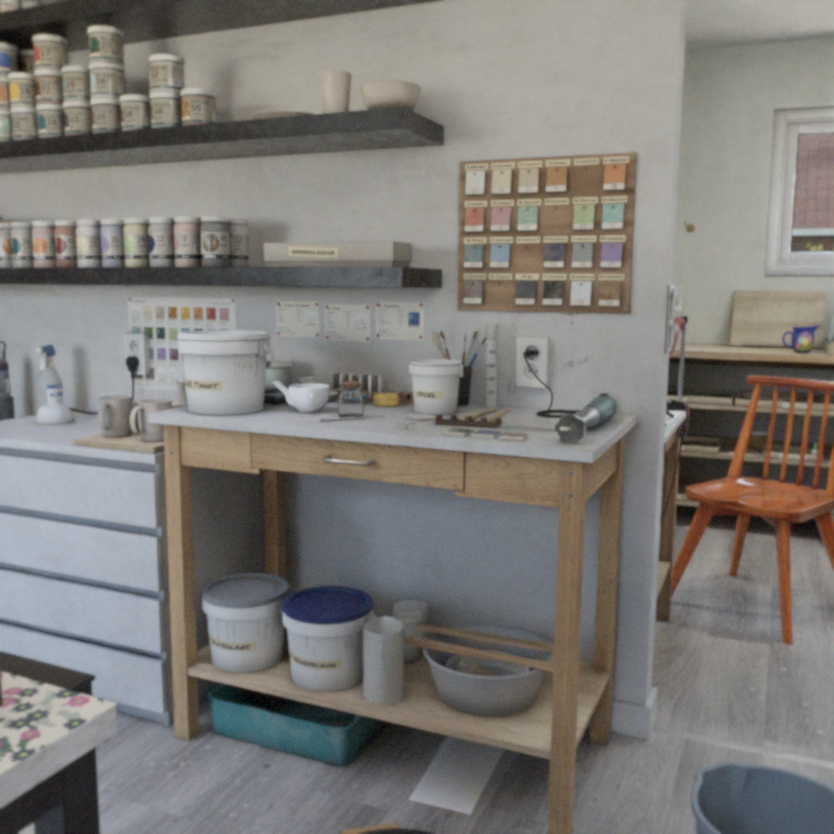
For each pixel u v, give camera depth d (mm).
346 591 2195
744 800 1630
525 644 2033
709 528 4195
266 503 2522
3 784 498
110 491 2209
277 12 2302
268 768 2074
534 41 2119
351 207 2381
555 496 1716
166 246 2363
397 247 2136
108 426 2267
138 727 2261
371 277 2097
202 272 2298
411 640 2049
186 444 2076
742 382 4557
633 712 2227
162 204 2640
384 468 1862
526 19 2120
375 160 2333
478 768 2077
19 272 2568
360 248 2152
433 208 2284
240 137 2195
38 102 2466
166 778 2027
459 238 2251
